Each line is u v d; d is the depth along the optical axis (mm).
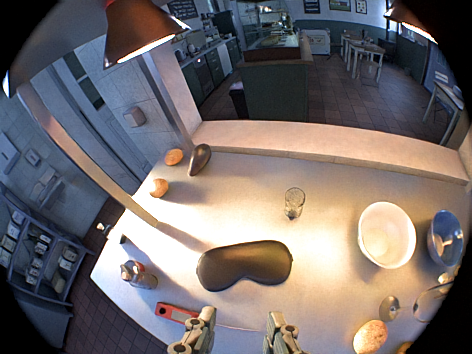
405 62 2600
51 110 849
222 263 338
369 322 179
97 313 1084
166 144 707
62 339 733
